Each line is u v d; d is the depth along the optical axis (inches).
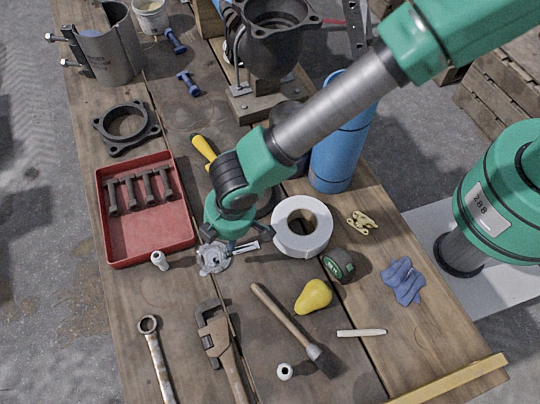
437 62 16.56
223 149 43.06
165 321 33.28
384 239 37.17
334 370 30.09
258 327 32.97
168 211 38.75
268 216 38.59
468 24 15.18
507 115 76.37
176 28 54.51
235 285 34.92
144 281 35.17
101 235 37.63
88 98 47.42
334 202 39.38
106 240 35.81
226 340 31.33
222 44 52.57
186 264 36.00
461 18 15.05
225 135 44.12
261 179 21.71
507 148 37.29
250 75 43.43
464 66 94.71
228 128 44.66
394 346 32.06
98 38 42.23
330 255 33.43
